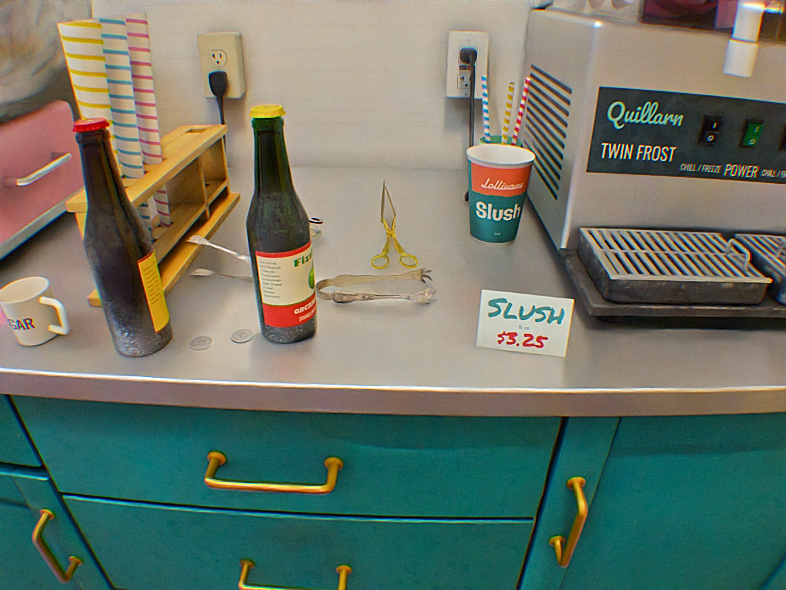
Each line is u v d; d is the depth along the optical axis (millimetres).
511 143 830
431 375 503
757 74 543
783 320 583
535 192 801
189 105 1030
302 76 1000
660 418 520
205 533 643
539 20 761
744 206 625
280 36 962
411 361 521
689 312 548
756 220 633
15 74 595
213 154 848
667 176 610
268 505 607
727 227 640
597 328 571
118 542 667
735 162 596
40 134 737
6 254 676
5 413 551
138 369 504
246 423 539
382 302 615
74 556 691
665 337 555
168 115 1041
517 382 494
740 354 527
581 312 598
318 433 543
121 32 529
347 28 953
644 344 545
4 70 571
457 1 924
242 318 584
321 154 1078
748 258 538
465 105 1020
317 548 648
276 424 538
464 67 941
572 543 563
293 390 492
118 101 559
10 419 555
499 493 584
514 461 557
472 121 858
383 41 964
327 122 1044
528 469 563
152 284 500
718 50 534
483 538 628
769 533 638
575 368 511
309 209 860
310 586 697
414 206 873
